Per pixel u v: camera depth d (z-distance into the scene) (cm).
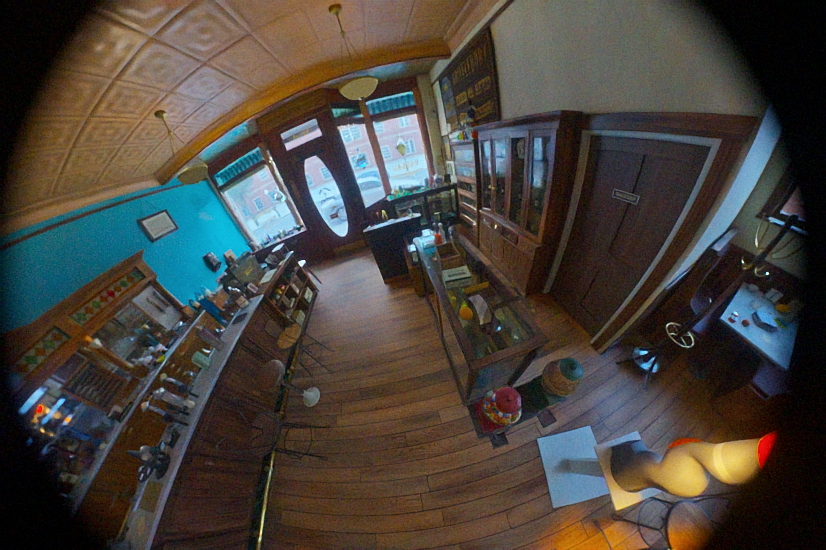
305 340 258.6
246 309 177.7
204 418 86.7
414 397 162.7
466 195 313.5
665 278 65.5
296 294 278.4
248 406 129.1
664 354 92.9
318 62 165.8
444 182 398.7
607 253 115.1
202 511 47.3
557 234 164.4
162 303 198.2
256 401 141.5
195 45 58.6
